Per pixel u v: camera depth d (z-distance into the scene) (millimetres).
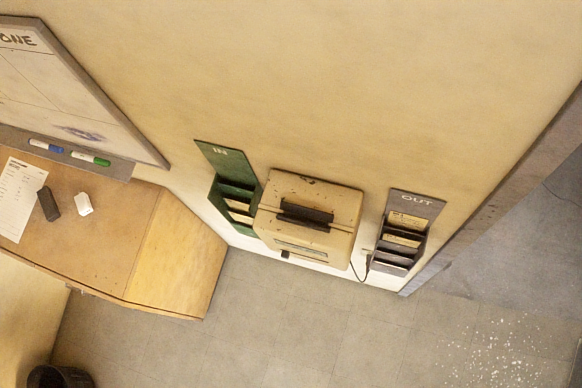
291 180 1004
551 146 551
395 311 2237
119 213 1551
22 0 630
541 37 400
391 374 2141
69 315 2441
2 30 717
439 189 849
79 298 2465
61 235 1554
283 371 2214
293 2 484
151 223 1524
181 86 772
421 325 2197
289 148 891
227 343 2293
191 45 634
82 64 803
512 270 2215
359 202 971
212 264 2221
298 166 971
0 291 1911
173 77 748
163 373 2281
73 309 2449
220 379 2238
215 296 2378
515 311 2144
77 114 1049
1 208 1623
